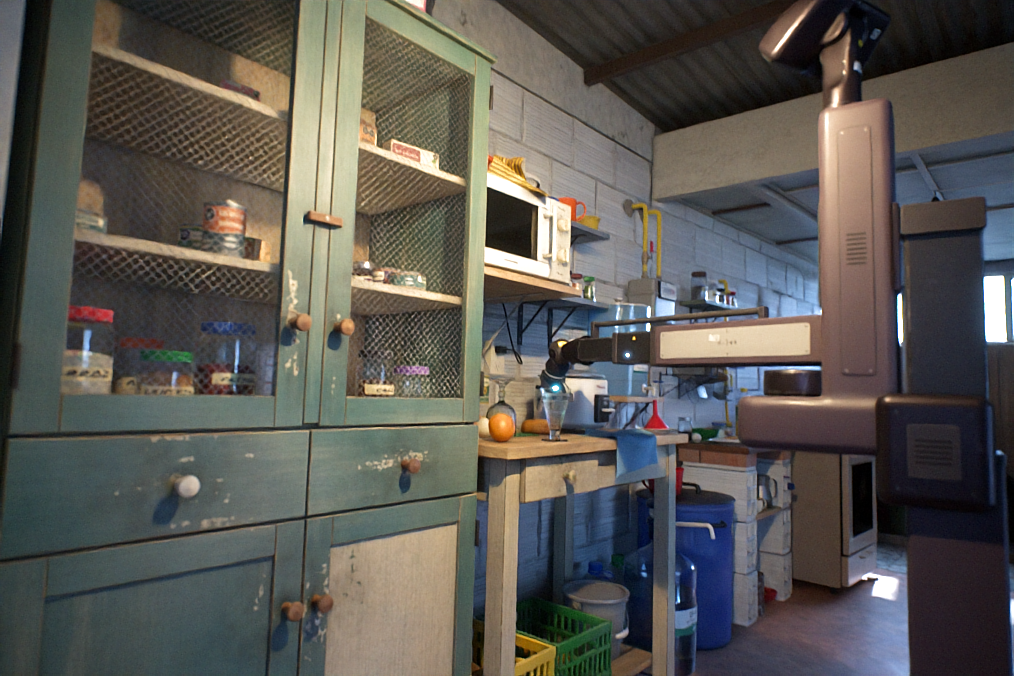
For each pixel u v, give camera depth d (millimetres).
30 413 847
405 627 1319
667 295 2846
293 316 1144
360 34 1277
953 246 959
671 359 1442
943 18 2241
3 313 895
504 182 1751
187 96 1089
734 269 3776
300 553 1138
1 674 813
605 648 1925
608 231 2813
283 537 1114
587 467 1737
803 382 1181
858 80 1070
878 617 2909
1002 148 2506
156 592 963
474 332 1495
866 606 3058
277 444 1112
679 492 2625
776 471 3170
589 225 2398
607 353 1621
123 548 925
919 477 931
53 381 868
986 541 898
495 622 1483
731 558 2586
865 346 1006
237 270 1133
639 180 3040
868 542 3418
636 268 2993
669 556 2097
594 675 1894
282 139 1270
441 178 1449
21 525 835
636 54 2541
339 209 1225
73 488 881
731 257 3750
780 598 3109
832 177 1056
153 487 958
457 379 1537
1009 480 4244
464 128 1596
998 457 898
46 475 858
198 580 1010
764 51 1112
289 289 1140
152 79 1030
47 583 854
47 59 875
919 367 969
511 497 1513
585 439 1782
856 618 2887
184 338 1427
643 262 2865
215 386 1145
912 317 980
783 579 3104
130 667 932
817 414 1028
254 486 1078
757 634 2660
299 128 1166
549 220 1900
